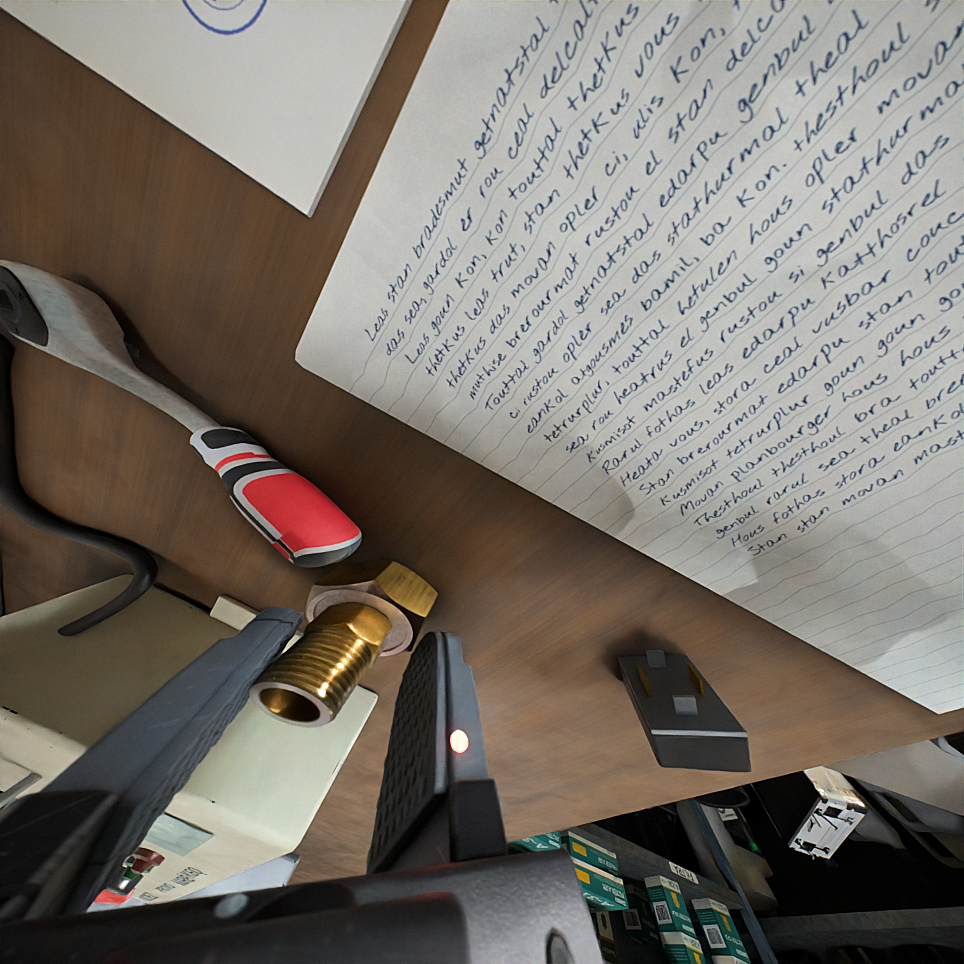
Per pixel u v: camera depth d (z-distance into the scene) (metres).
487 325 0.068
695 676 0.082
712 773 0.121
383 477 0.089
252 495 0.075
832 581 0.079
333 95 0.056
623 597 0.093
